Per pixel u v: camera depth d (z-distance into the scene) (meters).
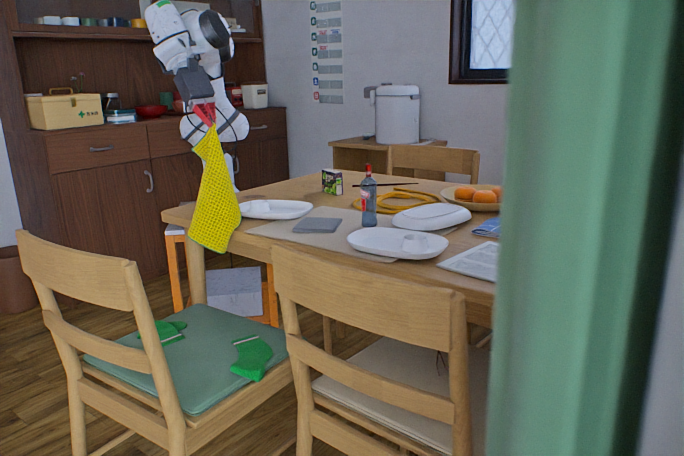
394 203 1.585
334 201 1.628
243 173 3.291
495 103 2.655
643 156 0.245
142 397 1.176
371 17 2.977
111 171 2.639
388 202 1.598
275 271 1.002
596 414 0.289
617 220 0.260
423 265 1.089
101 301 0.973
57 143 2.422
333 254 1.169
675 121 0.255
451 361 0.804
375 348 1.304
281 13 3.374
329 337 2.057
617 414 0.306
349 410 1.110
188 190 3.002
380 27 2.957
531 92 0.281
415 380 1.155
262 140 3.368
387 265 1.095
